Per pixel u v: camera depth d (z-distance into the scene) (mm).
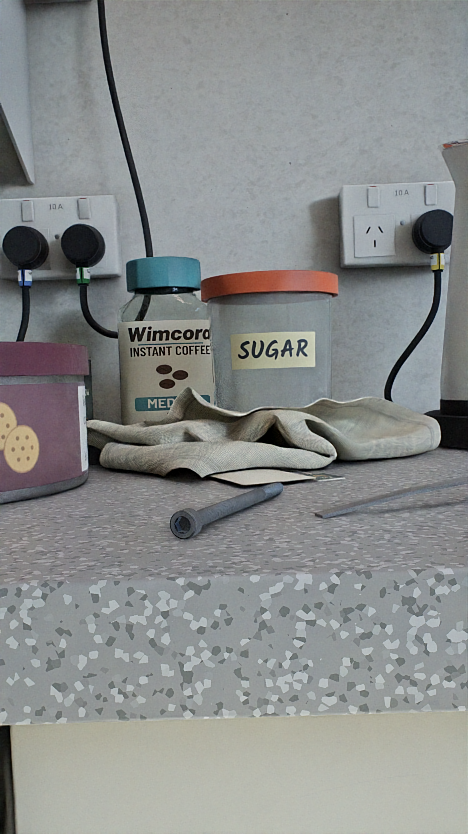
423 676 219
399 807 262
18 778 263
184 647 219
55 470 393
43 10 810
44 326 826
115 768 262
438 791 261
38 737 262
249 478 402
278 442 508
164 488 402
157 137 815
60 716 221
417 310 821
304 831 263
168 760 262
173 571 227
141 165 816
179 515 271
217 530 285
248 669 219
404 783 261
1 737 287
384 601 218
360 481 401
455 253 566
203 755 262
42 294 825
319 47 808
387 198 781
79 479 418
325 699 220
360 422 530
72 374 405
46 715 221
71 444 408
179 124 814
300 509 324
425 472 427
